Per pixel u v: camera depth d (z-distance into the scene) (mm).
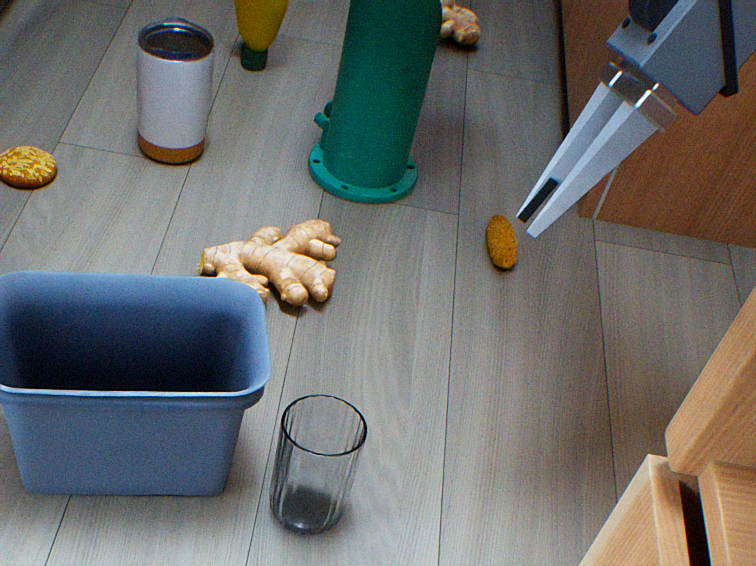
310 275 974
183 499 822
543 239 1092
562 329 1001
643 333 1009
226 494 830
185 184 1094
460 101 1257
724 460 472
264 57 1246
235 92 1221
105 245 1016
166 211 1061
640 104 588
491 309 1010
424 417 907
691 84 586
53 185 1071
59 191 1065
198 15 1332
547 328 1000
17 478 820
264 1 1180
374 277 1024
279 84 1242
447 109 1243
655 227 1119
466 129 1218
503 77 1305
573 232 1106
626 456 900
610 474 884
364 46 991
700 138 1034
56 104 1168
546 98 1282
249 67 1252
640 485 518
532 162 1186
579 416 926
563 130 1237
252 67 1251
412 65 998
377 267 1035
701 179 1067
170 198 1076
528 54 1350
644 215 1110
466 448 888
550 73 1324
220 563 786
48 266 988
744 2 560
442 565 805
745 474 469
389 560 803
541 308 1018
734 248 1115
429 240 1072
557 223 1113
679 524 488
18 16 1286
